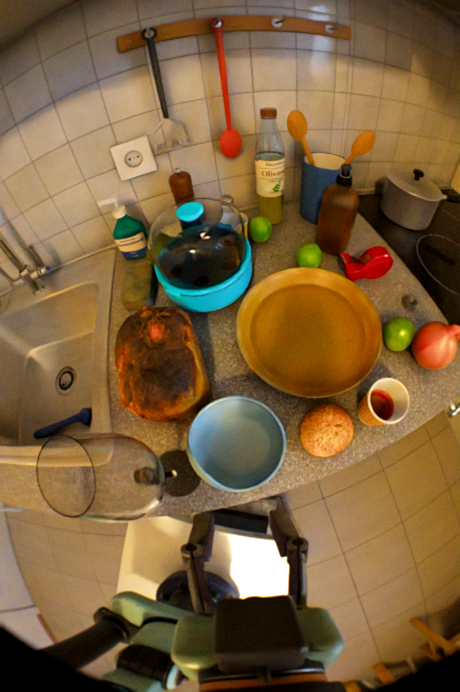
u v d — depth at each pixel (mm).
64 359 585
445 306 401
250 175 554
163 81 327
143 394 272
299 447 299
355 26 269
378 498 834
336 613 451
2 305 493
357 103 441
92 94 294
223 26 246
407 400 261
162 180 499
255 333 404
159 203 543
